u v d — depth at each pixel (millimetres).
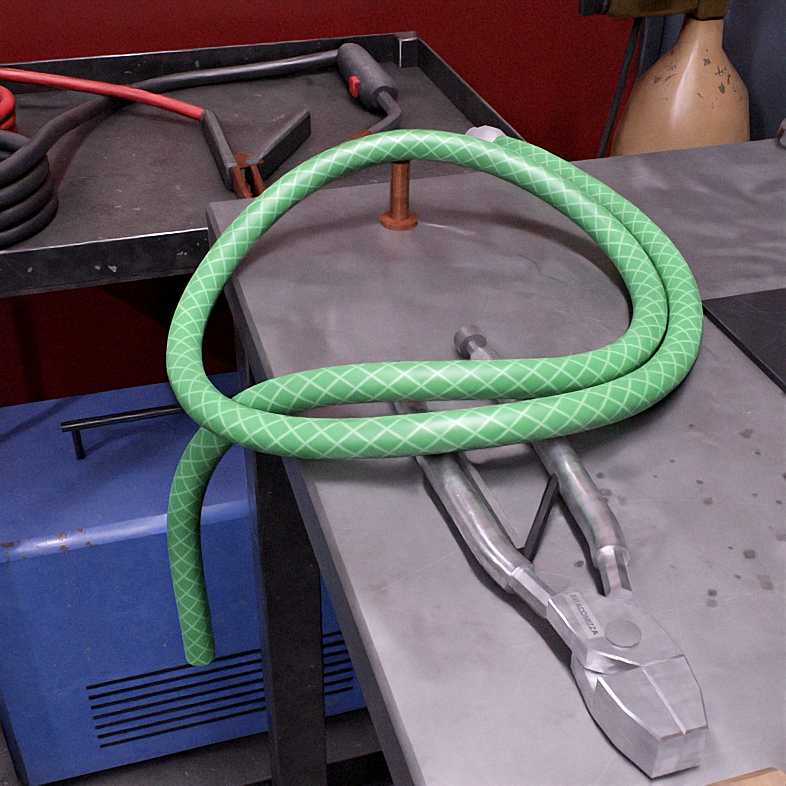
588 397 454
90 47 1085
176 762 1200
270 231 641
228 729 1189
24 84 1039
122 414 1054
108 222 823
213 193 868
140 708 1127
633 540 428
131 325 1279
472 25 1192
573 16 1221
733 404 505
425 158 626
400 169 627
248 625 1104
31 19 1054
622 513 441
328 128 984
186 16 1096
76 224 819
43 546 975
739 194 694
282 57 1099
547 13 1210
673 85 1023
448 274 602
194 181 886
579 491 429
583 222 608
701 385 517
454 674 372
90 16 1069
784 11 1043
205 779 1183
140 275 758
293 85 1074
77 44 1080
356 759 1159
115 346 1289
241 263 609
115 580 1016
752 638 387
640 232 614
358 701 1229
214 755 1208
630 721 335
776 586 409
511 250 626
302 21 1134
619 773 341
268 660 855
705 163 734
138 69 1063
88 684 1085
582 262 616
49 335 1255
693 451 475
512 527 433
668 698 339
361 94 1007
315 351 536
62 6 1056
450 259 616
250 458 745
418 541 426
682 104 1018
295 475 482
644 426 490
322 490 450
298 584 813
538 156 695
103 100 980
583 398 453
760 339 542
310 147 947
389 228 645
